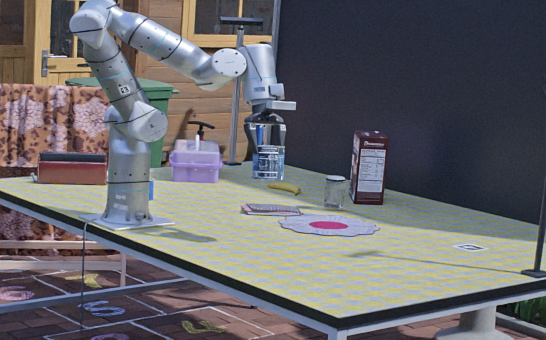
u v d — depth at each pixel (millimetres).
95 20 3123
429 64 4075
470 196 3978
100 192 3934
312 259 3129
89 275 5355
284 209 3698
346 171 4460
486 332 4464
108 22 3177
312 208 3846
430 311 2799
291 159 4713
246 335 4568
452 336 4481
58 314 4719
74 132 5092
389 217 3762
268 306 2803
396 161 4243
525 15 3730
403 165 4217
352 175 4062
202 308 4906
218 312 4866
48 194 3851
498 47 3828
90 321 4646
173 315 4787
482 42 3879
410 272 3041
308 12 4555
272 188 4183
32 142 5084
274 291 2783
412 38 4129
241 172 4499
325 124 4532
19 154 5095
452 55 3988
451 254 3275
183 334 4540
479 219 3807
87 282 5233
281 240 3341
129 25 3201
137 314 4775
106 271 5441
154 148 6643
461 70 3962
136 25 3202
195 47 3259
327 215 3724
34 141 5088
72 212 3581
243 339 4517
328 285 2865
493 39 3841
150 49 3228
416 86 4133
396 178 4251
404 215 3808
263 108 3192
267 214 3680
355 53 4365
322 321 2635
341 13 4407
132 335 4492
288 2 4645
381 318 2680
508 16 3784
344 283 2893
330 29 4463
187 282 4675
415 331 4741
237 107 4624
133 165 3389
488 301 2933
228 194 4020
